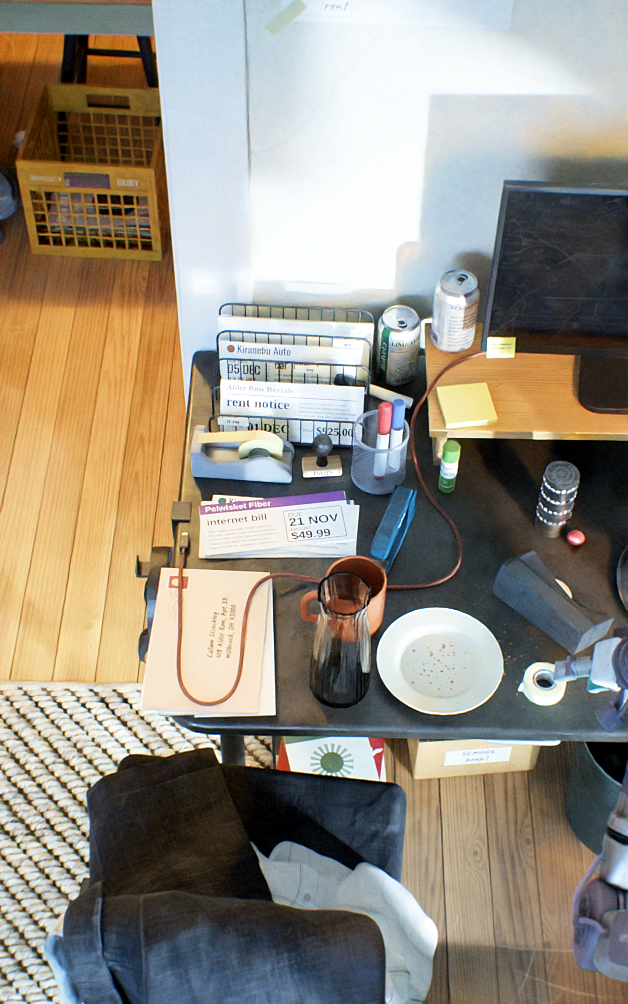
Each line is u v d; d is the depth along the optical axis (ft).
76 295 11.362
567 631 6.241
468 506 6.853
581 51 6.183
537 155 6.605
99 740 8.763
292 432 7.048
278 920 5.227
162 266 11.606
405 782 8.619
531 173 6.684
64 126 12.220
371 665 6.258
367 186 6.751
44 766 8.659
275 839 6.762
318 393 6.957
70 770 8.616
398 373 7.259
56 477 10.131
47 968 7.842
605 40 6.141
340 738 8.482
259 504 6.800
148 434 10.413
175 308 11.286
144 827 6.727
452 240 6.998
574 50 6.180
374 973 5.155
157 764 6.970
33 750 8.741
